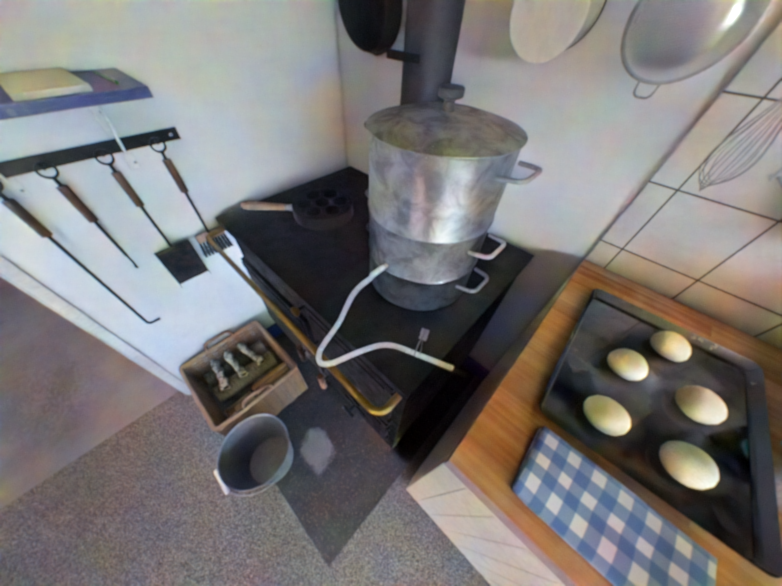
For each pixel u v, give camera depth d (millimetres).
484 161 353
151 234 785
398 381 494
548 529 335
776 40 365
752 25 375
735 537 333
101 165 633
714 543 331
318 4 771
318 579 861
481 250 761
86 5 502
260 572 867
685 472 359
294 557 893
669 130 482
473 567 892
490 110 667
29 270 641
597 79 510
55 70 491
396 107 448
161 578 850
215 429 929
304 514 967
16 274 621
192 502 979
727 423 427
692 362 500
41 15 475
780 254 464
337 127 1038
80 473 1024
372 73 842
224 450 927
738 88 406
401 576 872
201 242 855
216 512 963
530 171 679
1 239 583
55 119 548
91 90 436
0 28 454
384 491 1020
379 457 1095
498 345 1125
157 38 588
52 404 1187
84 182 628
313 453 1097
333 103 972
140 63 590
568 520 331
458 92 377
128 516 946
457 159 344
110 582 839
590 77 515
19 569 850
